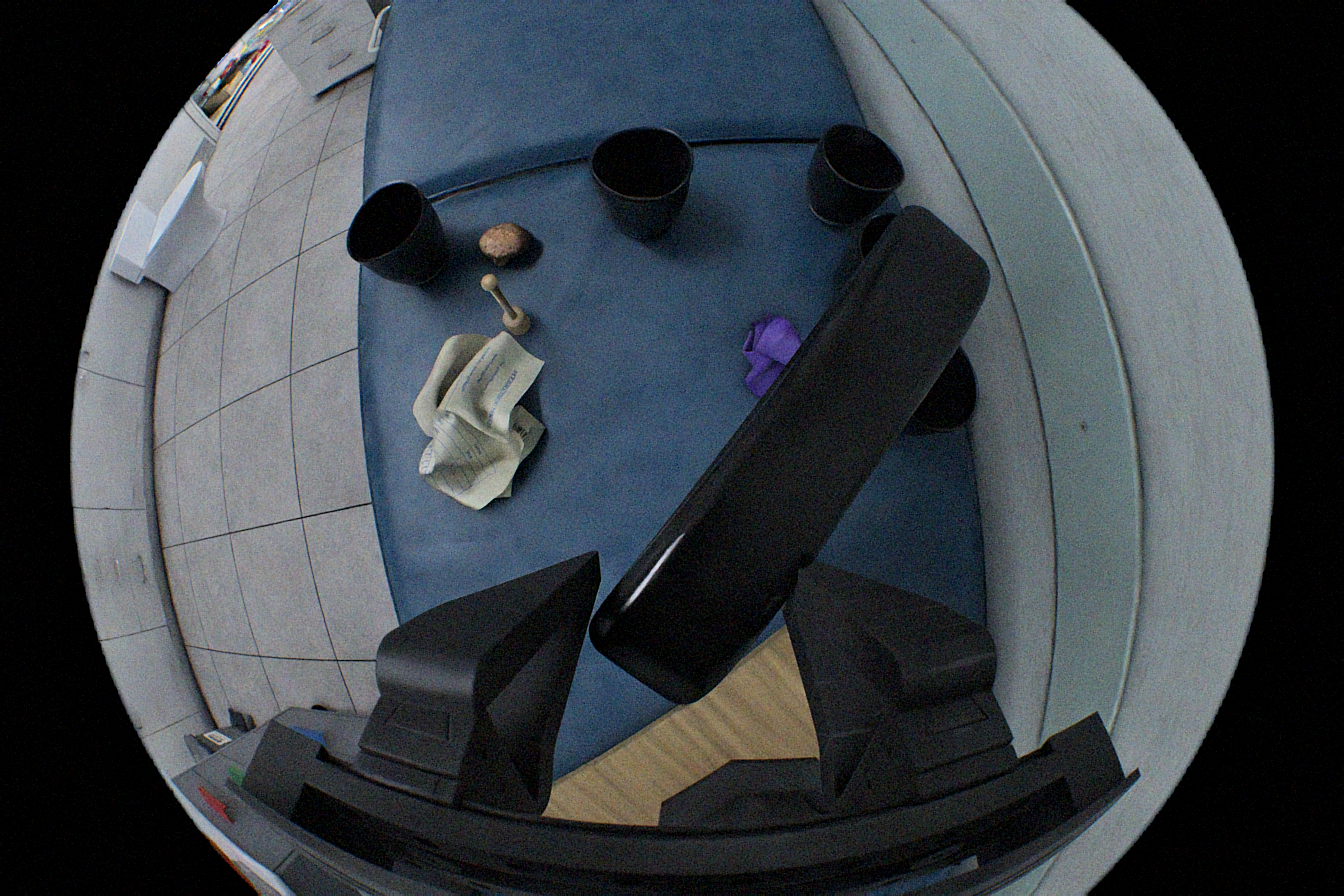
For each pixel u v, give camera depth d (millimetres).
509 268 441
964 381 369
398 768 54
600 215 448
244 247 1099
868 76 448
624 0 400
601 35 413
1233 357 99
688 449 442
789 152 463
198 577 1033
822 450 120
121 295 592
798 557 118
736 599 117
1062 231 259
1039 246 296
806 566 120
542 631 97
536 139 440
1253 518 79
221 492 1061
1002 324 400
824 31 436
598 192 362
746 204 455
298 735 54
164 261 838
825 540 121
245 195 1105
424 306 434
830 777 89
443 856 51
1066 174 232
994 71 242
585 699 425
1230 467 119
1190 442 172
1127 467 246
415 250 356
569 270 445
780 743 414
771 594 117
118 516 680
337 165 1132
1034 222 290
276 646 1050
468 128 426
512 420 412
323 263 1116
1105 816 172
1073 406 307
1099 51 77
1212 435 143
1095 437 283
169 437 1045
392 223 386
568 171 454
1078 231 243
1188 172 68
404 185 340
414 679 66
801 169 461
